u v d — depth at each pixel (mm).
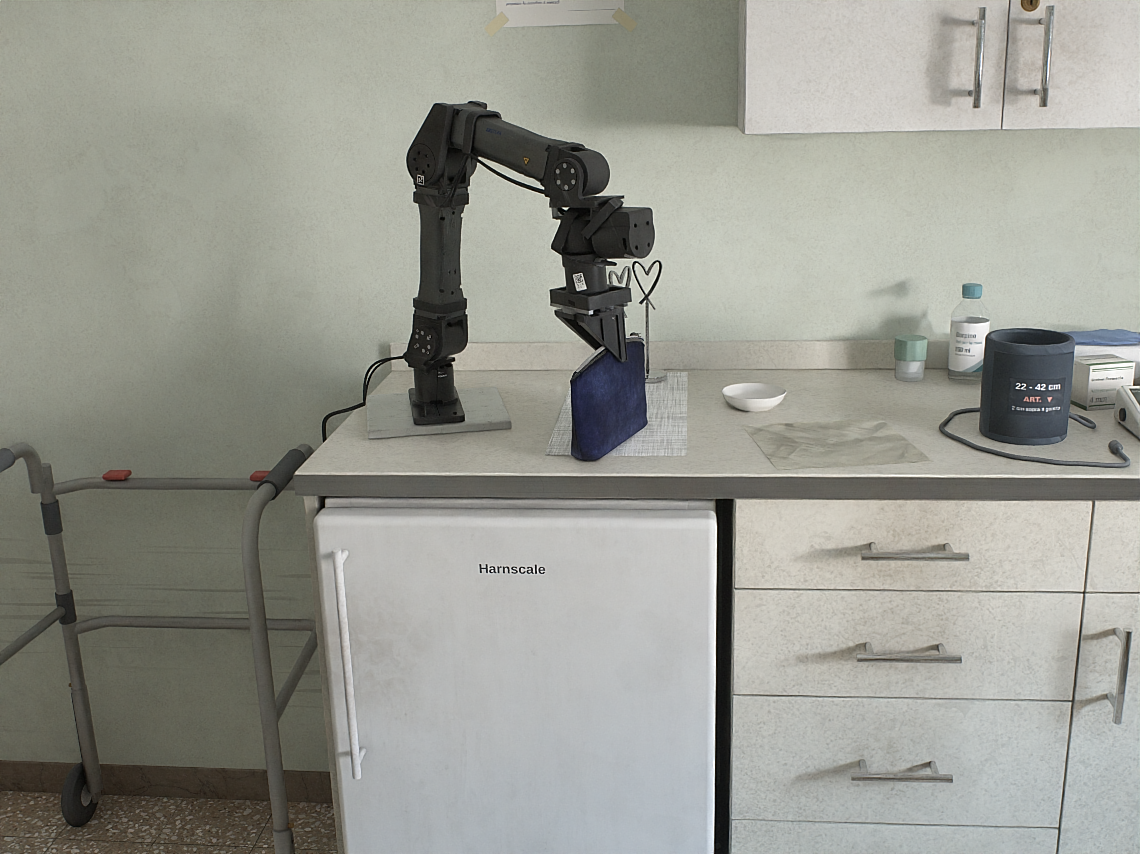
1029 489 1561
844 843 1748
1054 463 1592
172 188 2149
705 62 2005
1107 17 1706
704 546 1595
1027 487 1561
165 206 2160
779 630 1663
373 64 2056
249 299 2194
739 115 1946
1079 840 1711
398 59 2050
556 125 2057
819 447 1691
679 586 1614
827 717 1693
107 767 2499
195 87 2095
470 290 2151
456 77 2050
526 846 1751
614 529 1600
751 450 1689
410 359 1854
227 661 2410
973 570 1613
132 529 2347
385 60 2053
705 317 2125
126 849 2339
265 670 1828
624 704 1671
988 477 1563
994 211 2029
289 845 1888
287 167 2120
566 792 1719
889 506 1599
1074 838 1711
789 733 1706
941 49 1739
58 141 2145
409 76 2056
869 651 1629
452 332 1834
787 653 1672
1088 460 1607
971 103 1756
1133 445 1663
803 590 1645
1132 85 1728
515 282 2140
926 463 1614
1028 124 1756
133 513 2337
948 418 1790
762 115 1788
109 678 2447
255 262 2174
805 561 1631
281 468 1946
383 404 1925
